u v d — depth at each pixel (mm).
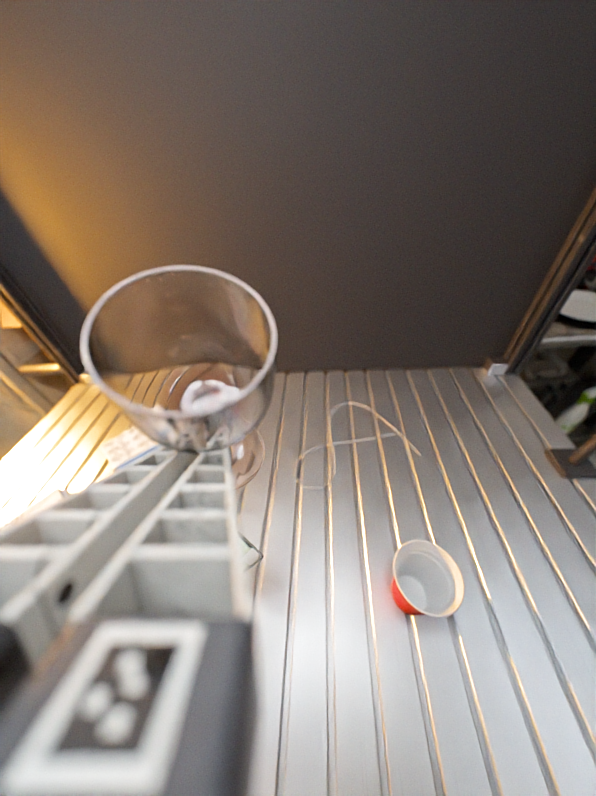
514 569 418
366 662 354
